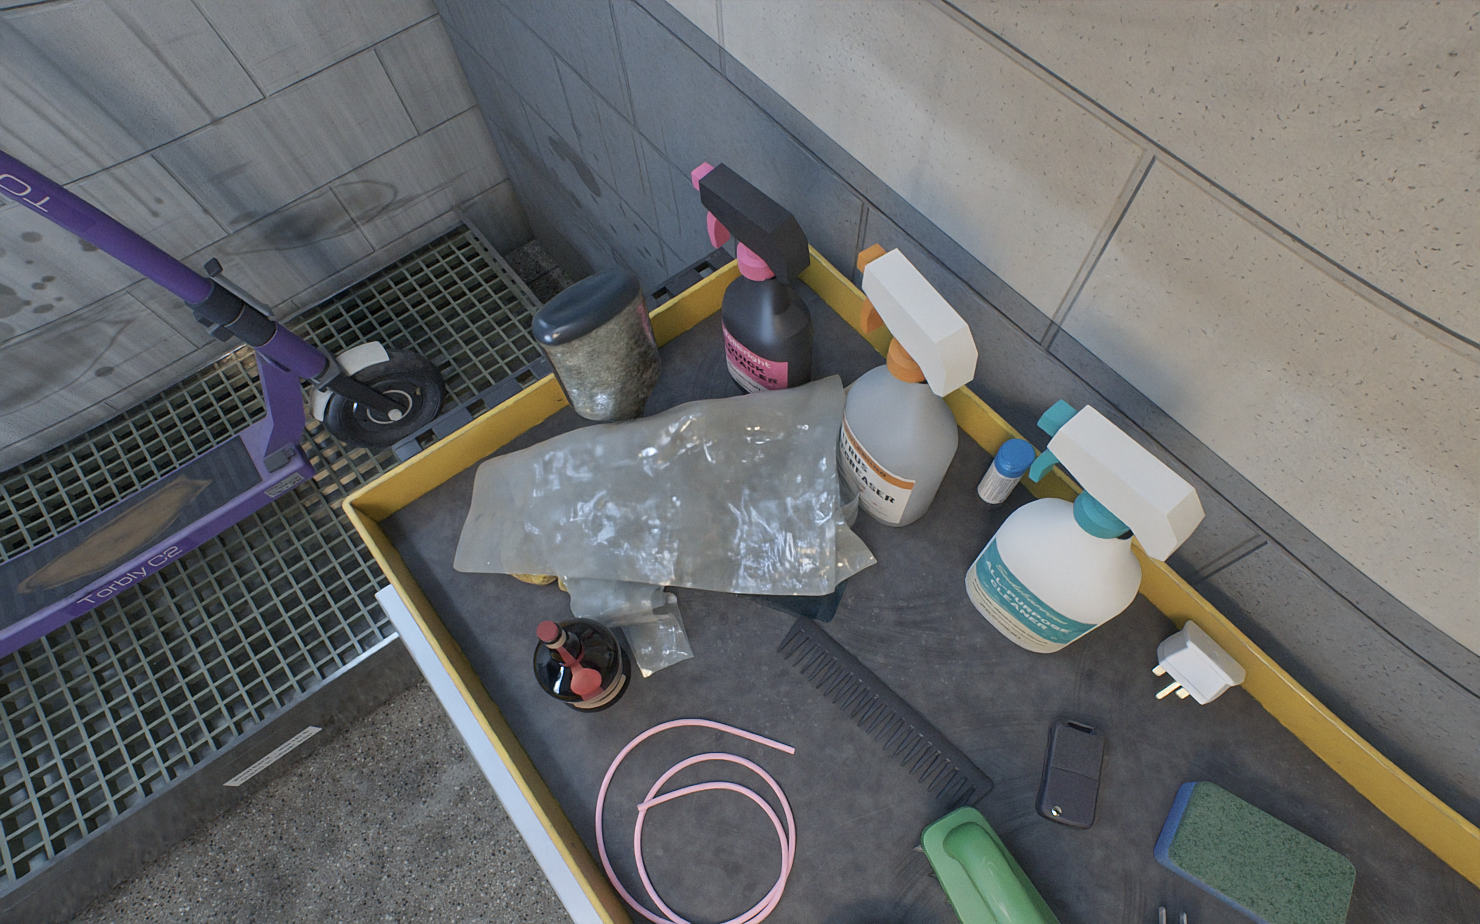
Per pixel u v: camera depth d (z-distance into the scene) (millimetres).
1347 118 359
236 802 1446
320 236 1645
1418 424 419
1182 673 589
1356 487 471
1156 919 562
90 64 1226
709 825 602
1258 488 534
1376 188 367
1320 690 610
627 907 582
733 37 716
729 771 617
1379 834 580
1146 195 465
